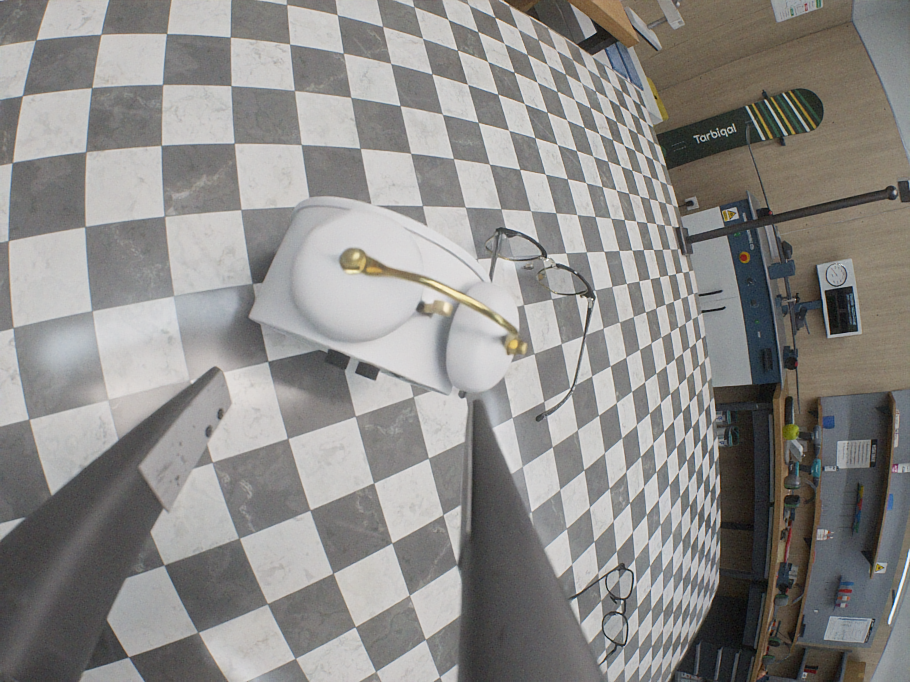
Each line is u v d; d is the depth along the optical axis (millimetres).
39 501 130
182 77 198
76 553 60
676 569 611
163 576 167
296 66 254
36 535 57
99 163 166
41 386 141
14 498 120
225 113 219
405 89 323
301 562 223
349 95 284
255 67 233
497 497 95
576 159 503
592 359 460
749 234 1724
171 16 188
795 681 1769
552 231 438
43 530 59
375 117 299
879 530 1566
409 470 285
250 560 203
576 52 582
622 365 510
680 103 2283
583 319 457
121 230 176
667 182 769
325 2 273
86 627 56
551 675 56
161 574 167
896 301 1521
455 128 357
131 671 137
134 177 181
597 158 548
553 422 399
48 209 146
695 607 699
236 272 221
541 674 56
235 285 220
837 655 1791
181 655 160
